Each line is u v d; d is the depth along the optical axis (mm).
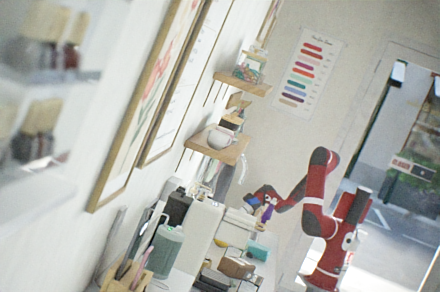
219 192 5534
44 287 1641
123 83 1535
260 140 6249
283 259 6289
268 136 6237
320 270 4830
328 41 6099
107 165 1690
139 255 2738
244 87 3178
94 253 2121
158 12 1571
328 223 4790
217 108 4195
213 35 2503
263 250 3668
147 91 1753
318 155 4834
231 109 5507
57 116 984
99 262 2263
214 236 2877
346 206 4798
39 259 1476
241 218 2857
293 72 6158
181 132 2954
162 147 2459
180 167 3548
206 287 2884
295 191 5033
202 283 2884
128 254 2227
